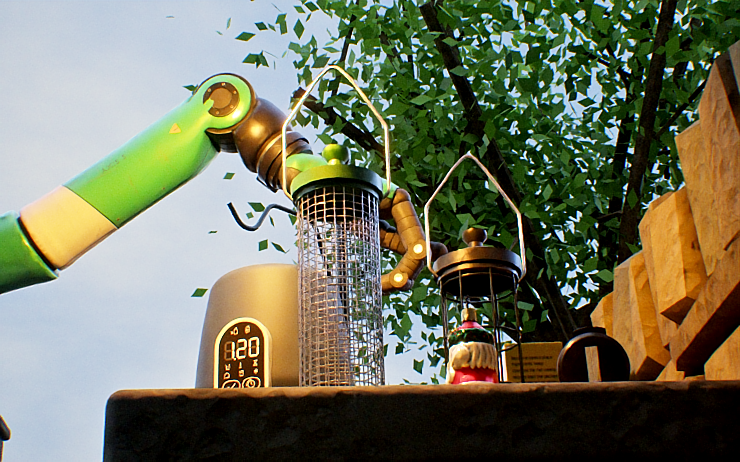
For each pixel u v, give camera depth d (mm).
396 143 10215
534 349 1363
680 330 1201
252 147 1414
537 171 8335
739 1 8642
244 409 914
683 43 9105
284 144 1163
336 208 1103
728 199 1096
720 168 1106
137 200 1429
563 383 941
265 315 1185
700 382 946
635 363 1378
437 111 8927
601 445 918
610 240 10163
